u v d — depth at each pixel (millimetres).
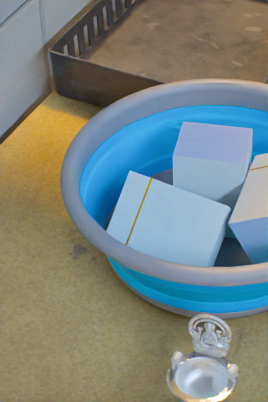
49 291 1138
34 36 1364
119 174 1194
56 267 1163
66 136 1324
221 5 1521
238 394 1033
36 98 1414
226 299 1051
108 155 1183
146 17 1503
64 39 1368
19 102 1379
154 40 1461
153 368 1060
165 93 1200
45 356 1074
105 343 1084
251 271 994
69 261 1169
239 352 1071
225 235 1180
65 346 1083
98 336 1091
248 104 1211
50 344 1085
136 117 1199
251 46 1446
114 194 1188
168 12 1511
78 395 1038
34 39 1366
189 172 1133
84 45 1416
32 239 1195
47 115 1355
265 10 1509
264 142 1217
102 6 1432
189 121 1224
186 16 1503
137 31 1478
